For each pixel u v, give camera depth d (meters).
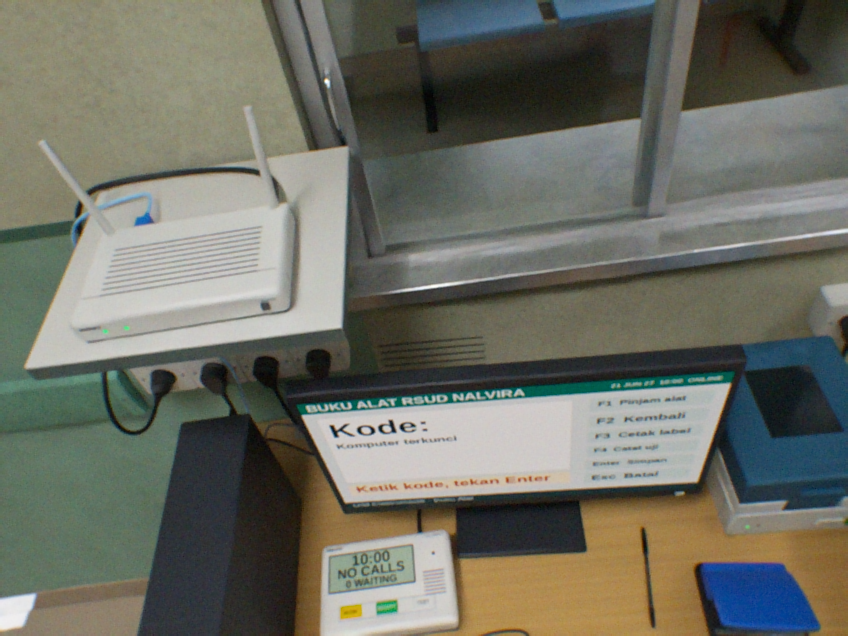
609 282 1.011
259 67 0.732
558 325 1.080
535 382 0.732
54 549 1.598
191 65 0.727
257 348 0.627
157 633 0.733
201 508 0.824
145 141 0.793
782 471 0.860
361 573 0.960
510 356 1.135
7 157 0.802
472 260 0.993
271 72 0.737
